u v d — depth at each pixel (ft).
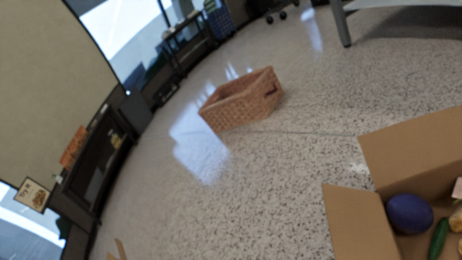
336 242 1.111
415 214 1.573
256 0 7.170
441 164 1.635
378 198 1.544
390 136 1.556
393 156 1.568
